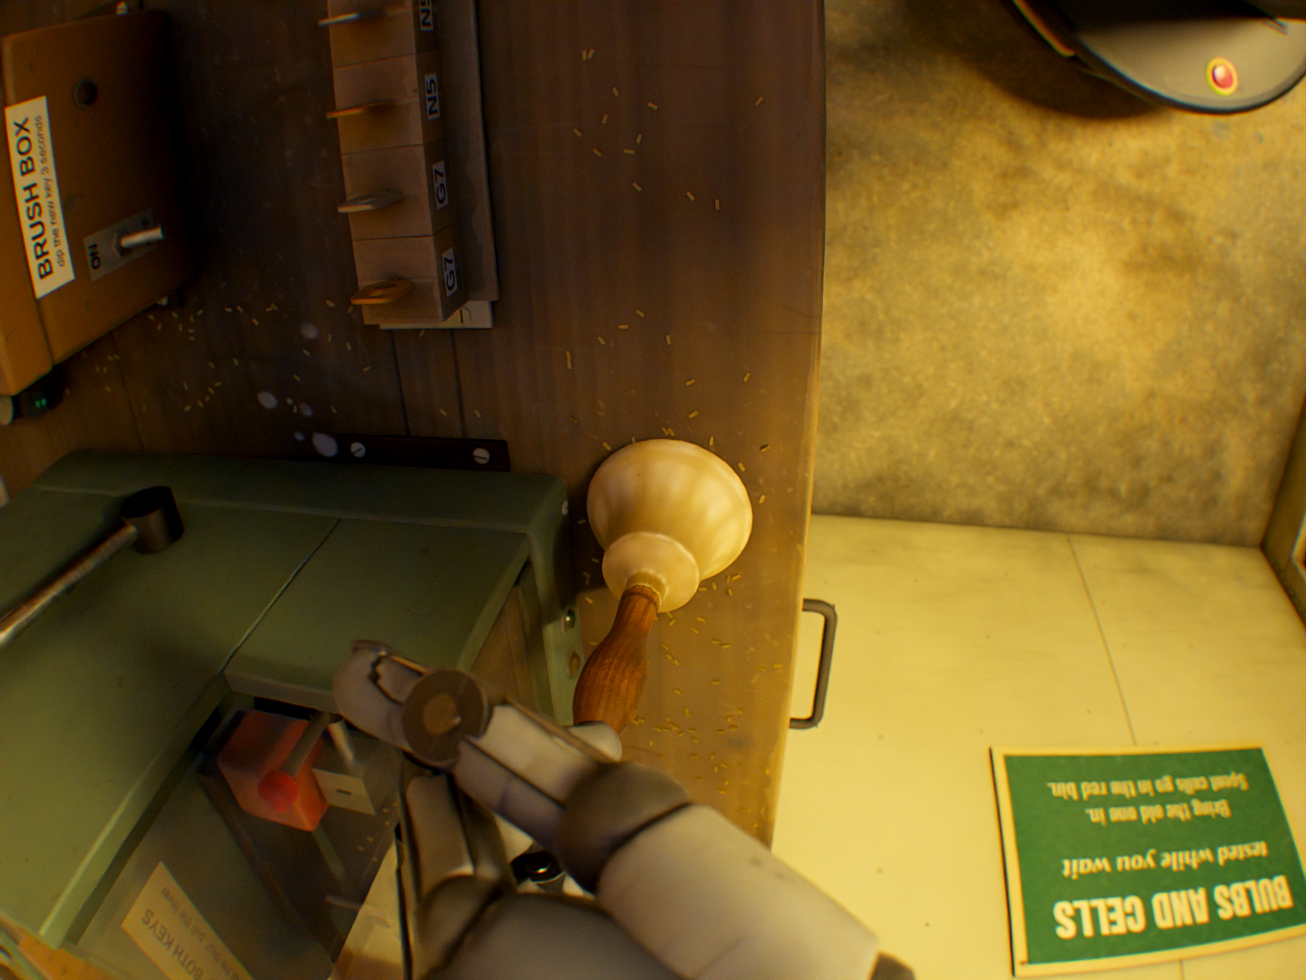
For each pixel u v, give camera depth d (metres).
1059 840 0.834
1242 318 1.084
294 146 0.357
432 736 0.133
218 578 0.357
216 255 0.396
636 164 0.336
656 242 0.353
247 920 0.459
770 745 0.500
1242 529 1.278
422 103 0.307
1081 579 1.260
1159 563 1.277
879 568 1.324
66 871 0.213
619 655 0.319
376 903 0.613
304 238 0.383
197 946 0.402
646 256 0.358
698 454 0.399
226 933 0.434
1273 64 0.665
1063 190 1.074
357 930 0.610
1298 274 1.008
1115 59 0.744
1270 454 1.188
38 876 0.209
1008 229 1.131
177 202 0.370
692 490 0.393
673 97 0.317
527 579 0.378
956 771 0.957
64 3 0.321
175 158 0.360
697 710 0.496
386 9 0.283
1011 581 1.271
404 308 0.356
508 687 0.432
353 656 0.148
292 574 0.359
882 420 1.348
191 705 0.286
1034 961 0.705
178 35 0.329
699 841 0.110
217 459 0.460
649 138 0.329
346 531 0.387
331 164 0.359
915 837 0.880
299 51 0.329
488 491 0.411
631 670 0.315
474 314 0.385
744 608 0.448
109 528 0.400
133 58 0.307
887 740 1.014
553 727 0.135
